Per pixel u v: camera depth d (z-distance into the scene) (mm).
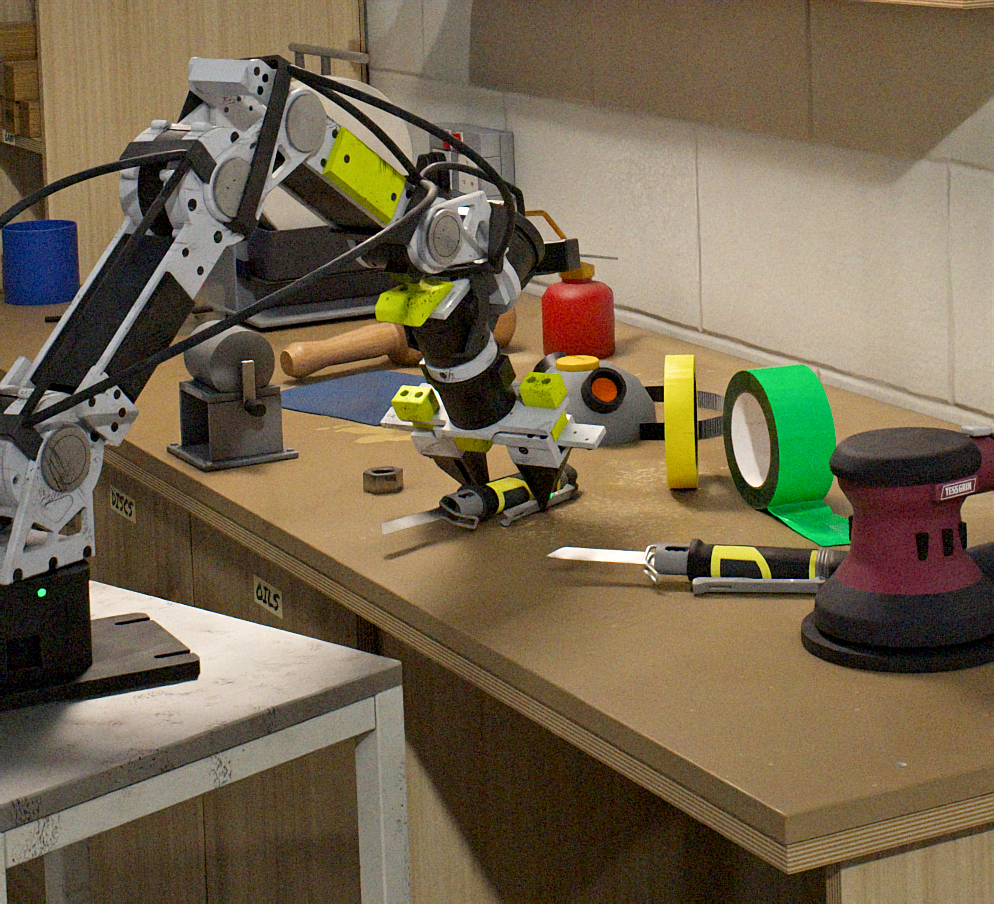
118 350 1787
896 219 2542
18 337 3043
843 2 2597
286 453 2418
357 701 1744
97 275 1850
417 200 2032
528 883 2216
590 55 3052
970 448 1818
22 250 3241
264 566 2310
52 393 1750
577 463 2368
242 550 2355
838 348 2643
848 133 2604
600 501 2235
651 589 1978
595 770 2242
